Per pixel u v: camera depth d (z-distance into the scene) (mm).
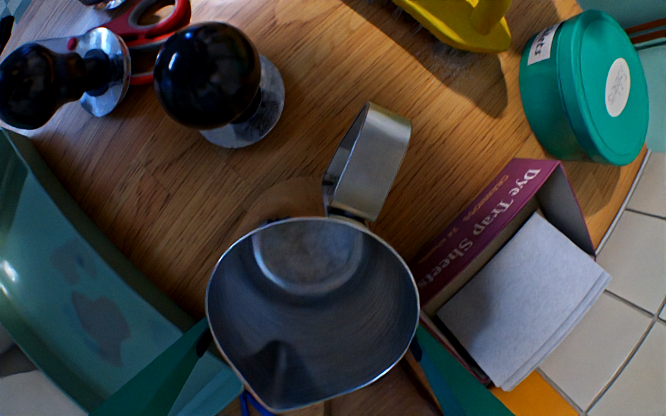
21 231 172
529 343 168
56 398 437
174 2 164
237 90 108
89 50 139
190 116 107
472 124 202
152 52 170
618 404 121
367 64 188
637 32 346
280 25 177
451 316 210
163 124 180
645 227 193
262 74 172
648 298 153
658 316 135
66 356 196
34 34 146
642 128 153
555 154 207
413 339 107
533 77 181
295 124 190
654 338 127
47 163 171
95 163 178
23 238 173
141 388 62
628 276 185
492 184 206
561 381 181
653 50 289
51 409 400
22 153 140
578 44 136
